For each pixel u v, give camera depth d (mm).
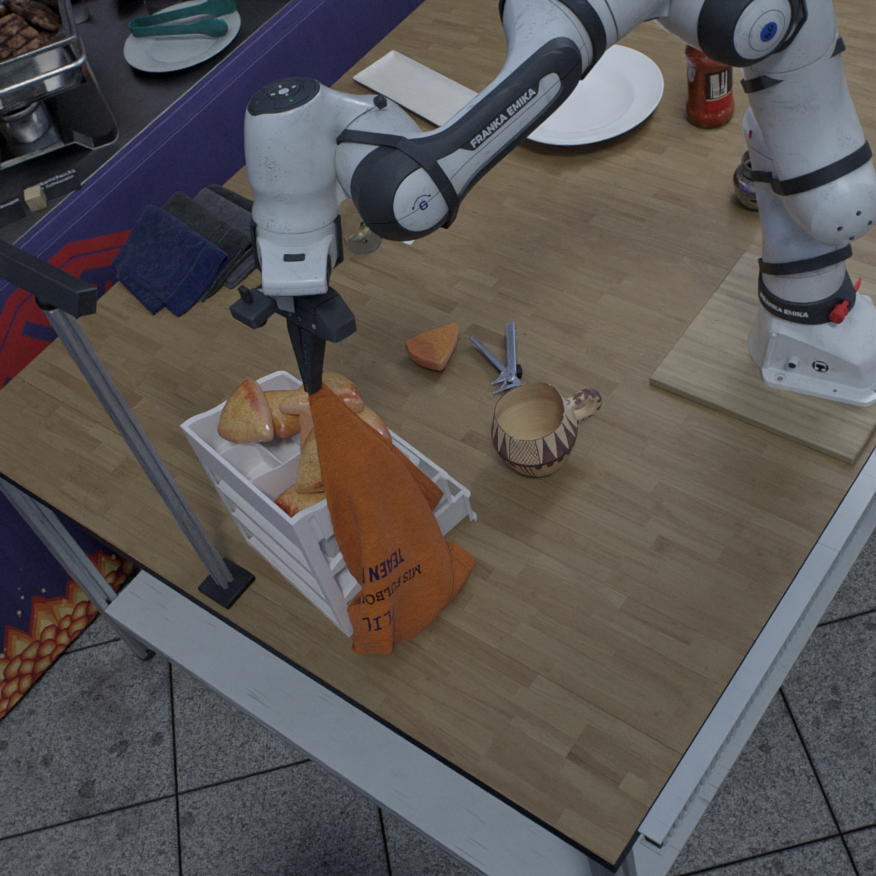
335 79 2621
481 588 1586
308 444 1401
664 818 1350
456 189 1108
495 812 1954
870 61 2110
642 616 1513
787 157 1380
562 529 1619
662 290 1860
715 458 1643
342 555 1460
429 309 1936
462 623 1559
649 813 1357
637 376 1762
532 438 1707
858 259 1820
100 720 2483
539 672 1493
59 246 2178
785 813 2087
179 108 2289
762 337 1670
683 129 2093
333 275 2033
